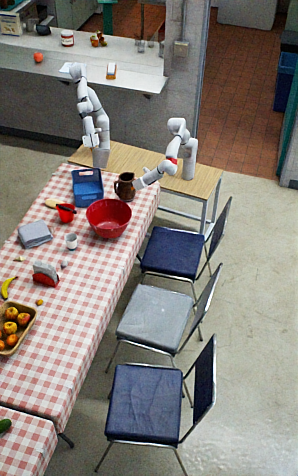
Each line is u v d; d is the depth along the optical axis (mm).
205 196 3620
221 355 3454
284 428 3094
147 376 2810
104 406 3166
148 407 2679
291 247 4219
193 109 4506
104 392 3234
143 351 3460
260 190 4751
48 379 2470
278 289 3888
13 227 4300
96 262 3033
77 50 4681
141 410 2666
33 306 2785
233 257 4119
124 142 4956
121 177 3392
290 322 3668
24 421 2314
